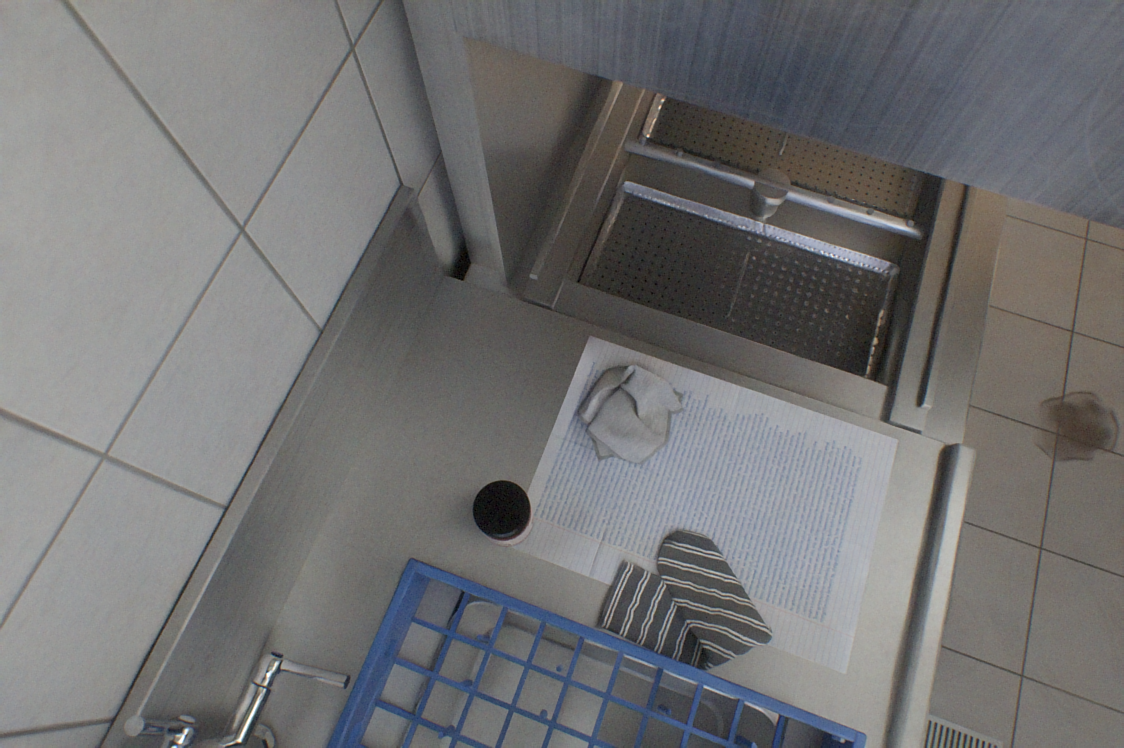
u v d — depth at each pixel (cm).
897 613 86.3
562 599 86.7
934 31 44.0
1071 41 41.7
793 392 97.6
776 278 112.8
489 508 82.4
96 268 46.2
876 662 84.4
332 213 71.6
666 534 89.3
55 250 42.9
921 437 93.8
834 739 78.8
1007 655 165.5
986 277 103.5
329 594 86.8
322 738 81.4
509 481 83.7
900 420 94.6
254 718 75.8
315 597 86.6
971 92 46.9
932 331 99.0
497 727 106.0
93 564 55.2
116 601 59.3
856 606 86.5
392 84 74.6
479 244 97.8
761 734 87.6
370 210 79.0
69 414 48.1
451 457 92.6
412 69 77.6
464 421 94.3
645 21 50.9
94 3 40.1
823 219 116.7
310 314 74.1
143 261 49.9
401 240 83.9
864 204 115.6
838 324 110.1
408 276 89.4
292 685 83.3
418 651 84.6
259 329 66.1
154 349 53.8
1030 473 180.2
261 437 72.8
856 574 87.8
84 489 51.6
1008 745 159.1
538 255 101.5
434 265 96.7
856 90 49.9
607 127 110.5
